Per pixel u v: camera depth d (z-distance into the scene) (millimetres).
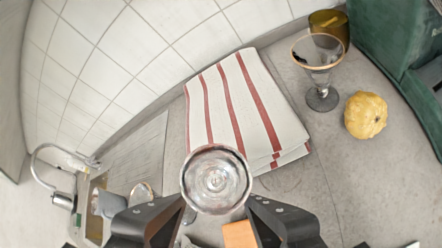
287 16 308
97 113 481
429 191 75
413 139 119
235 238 179
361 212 133
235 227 187
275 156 219
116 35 285
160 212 73
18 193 412
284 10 295
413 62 106
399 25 90
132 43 315
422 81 98
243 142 254
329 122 212
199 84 388
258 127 252
